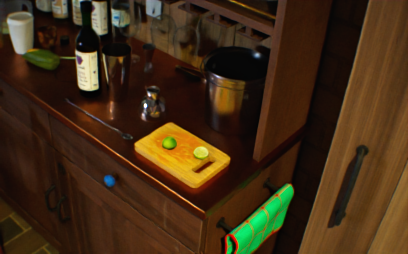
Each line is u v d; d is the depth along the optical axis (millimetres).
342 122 1056
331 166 1132
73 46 1765
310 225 1259
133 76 1631
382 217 1163
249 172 1307
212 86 1352
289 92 1290
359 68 972
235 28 1512
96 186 1536
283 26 1099
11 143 1869
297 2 1099
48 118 1553
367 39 931
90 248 1803
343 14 1270
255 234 1347
